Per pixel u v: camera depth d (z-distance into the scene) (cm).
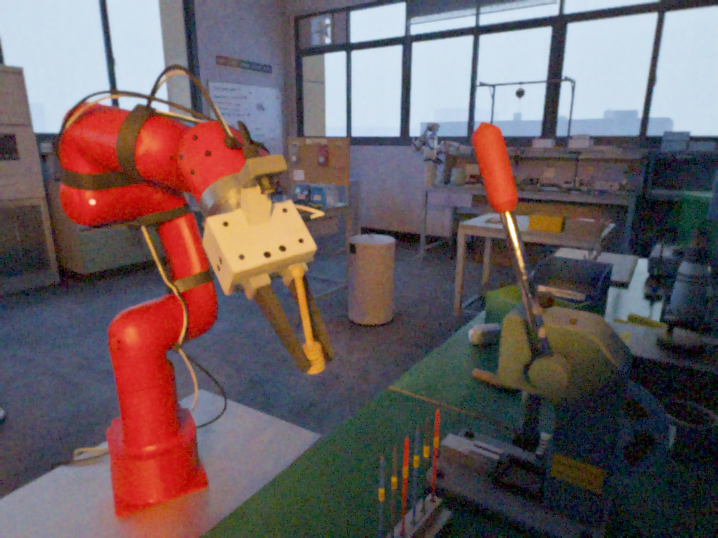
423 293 383.1
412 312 340.5
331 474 60.8
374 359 266.8
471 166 510.3
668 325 77.8
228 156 48.9
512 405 76.9
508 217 45.9
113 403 221.0
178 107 52.6
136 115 53.3
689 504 56.0
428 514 50.9
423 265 469.7
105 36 439.3
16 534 63.0
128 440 68.4
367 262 302.8
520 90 427.9
